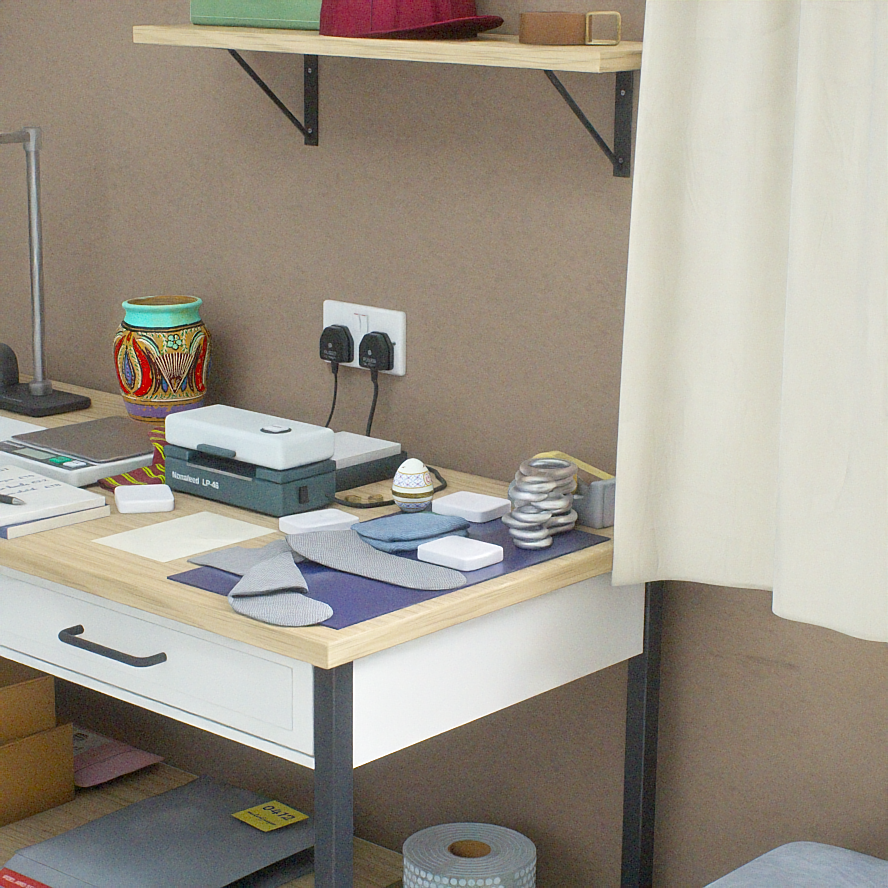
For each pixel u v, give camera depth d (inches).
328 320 116.54
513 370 108.92
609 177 102.88
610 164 102.72
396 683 89.38
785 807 102.31
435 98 109.28
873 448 89.72
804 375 91.88
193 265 123.52
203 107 120.73
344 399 117.26
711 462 97.72
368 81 112.13
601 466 106.20
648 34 92.94
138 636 93.99
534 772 112.64
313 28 107.41
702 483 98.27
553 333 106.79
